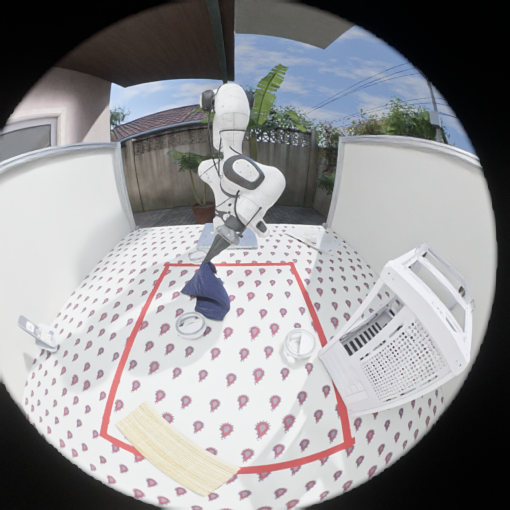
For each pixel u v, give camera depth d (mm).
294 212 3510
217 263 627
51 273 325
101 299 435
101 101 785
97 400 156
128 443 93
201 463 92
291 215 3303
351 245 732
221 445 137
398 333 109
